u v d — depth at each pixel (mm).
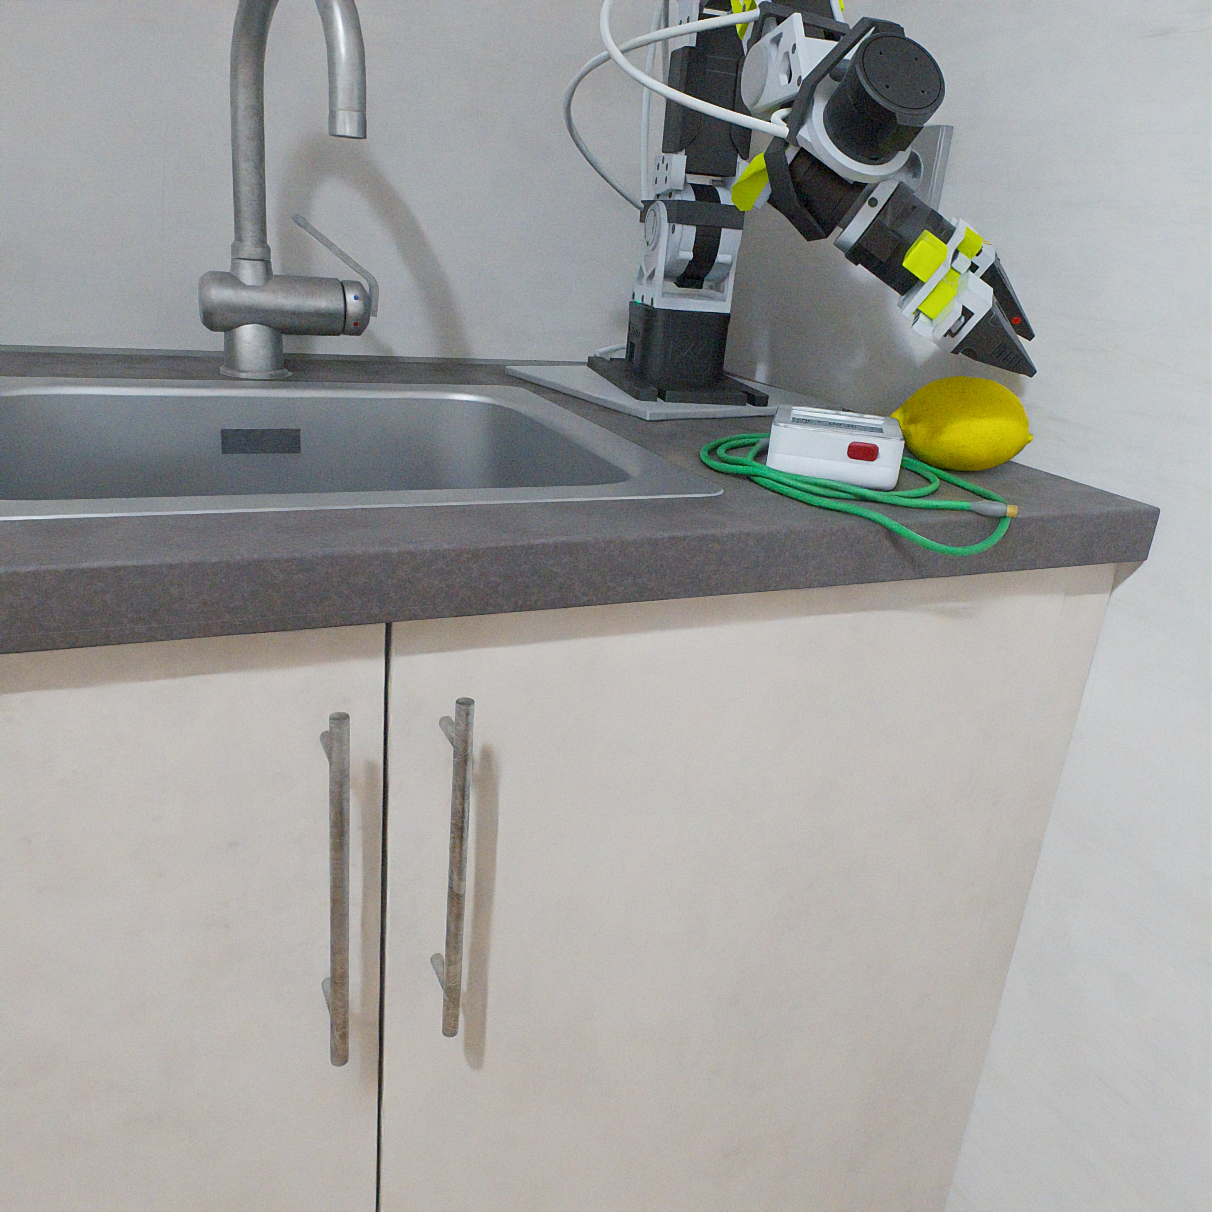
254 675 515
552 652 585
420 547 511
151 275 960
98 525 495
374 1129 651
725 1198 836
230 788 530
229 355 908
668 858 679
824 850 741
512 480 926
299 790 547
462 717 532
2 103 869
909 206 709
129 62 897
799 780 706
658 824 665
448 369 1059
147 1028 558
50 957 520
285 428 876
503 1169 714
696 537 578
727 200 946
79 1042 543
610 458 750
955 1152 973
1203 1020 743
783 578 615
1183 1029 757
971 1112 960
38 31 863
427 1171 683
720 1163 817
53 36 868
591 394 944
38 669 470
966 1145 969
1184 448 725
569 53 1051
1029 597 742
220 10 912
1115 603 784
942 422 766
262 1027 589
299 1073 611
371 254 1036
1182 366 722
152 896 532
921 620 703
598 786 633
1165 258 728
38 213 906
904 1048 871
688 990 731
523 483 903
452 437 945
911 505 673
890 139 639
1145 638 763
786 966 768
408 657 548
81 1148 566
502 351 1129
